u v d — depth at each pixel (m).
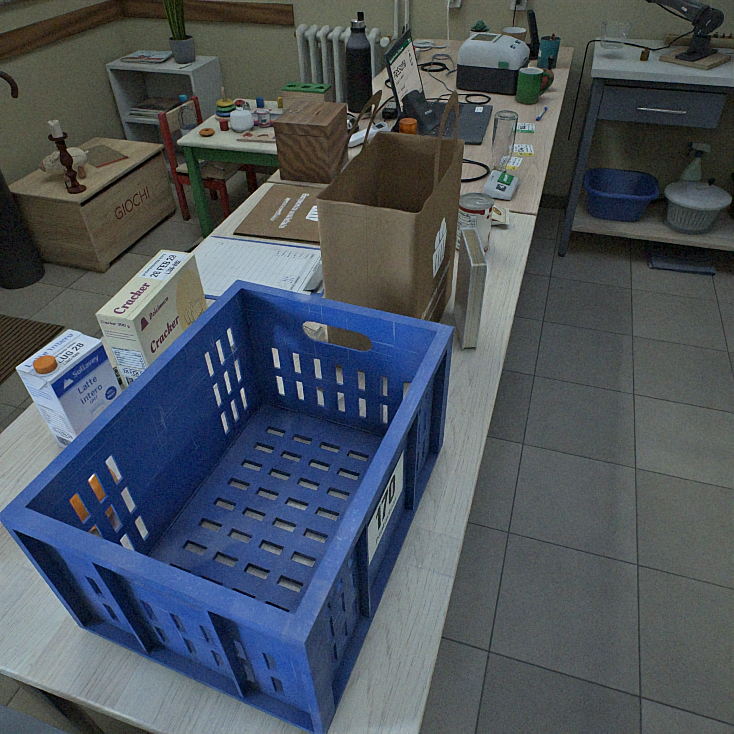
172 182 3.351
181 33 2.897
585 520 1.632
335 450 0.849
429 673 0.617
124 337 0.874
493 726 1.253
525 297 2.444
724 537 1.584
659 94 2.151
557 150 2.857
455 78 2.210
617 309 2.369
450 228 0.984
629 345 2.198
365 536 0.541
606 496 1.691
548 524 1.625
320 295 1.140
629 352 2.168
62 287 2.569
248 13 2.880
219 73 3.095
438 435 0.795
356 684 0.610
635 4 2.399
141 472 0.667
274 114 2.771
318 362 0.996
